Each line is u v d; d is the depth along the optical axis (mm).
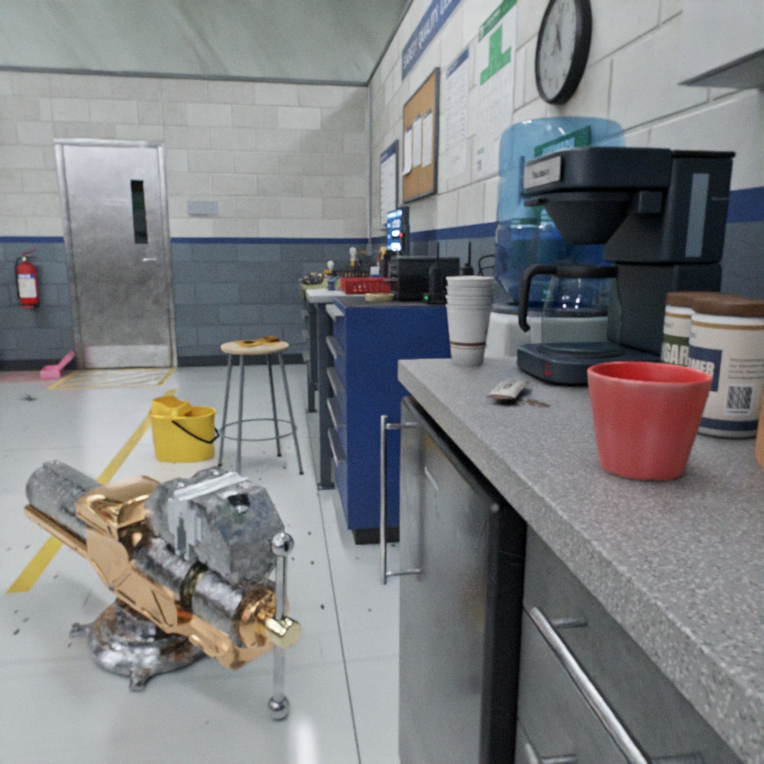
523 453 667
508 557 710
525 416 816
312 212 6061
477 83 2675
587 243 1010
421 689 1103
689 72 1071
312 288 3269
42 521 2017
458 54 2956
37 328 5880
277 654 1500
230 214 5946
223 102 5743
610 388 578
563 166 940
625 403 570
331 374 2651
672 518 506
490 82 2512
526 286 1029
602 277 1002
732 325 696
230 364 3212
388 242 3917
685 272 970
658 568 427
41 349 5922
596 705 458
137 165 5748
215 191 5884
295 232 6073
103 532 1715
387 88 4851
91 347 6000
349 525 2428
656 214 975
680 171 936
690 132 1311
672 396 554
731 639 349
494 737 756
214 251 5989
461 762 851
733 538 472
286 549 1419
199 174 5832
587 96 1739
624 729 430
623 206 971
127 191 5778
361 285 3100
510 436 728
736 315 694
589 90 1727
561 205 986
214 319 6115
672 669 371
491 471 689
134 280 5942
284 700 1543
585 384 1012
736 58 961
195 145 5777
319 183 6018
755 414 715
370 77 5621
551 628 545
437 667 975
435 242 3495
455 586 854
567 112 1862
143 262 5923
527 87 2152
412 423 1111
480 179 2683
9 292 5779
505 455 661
